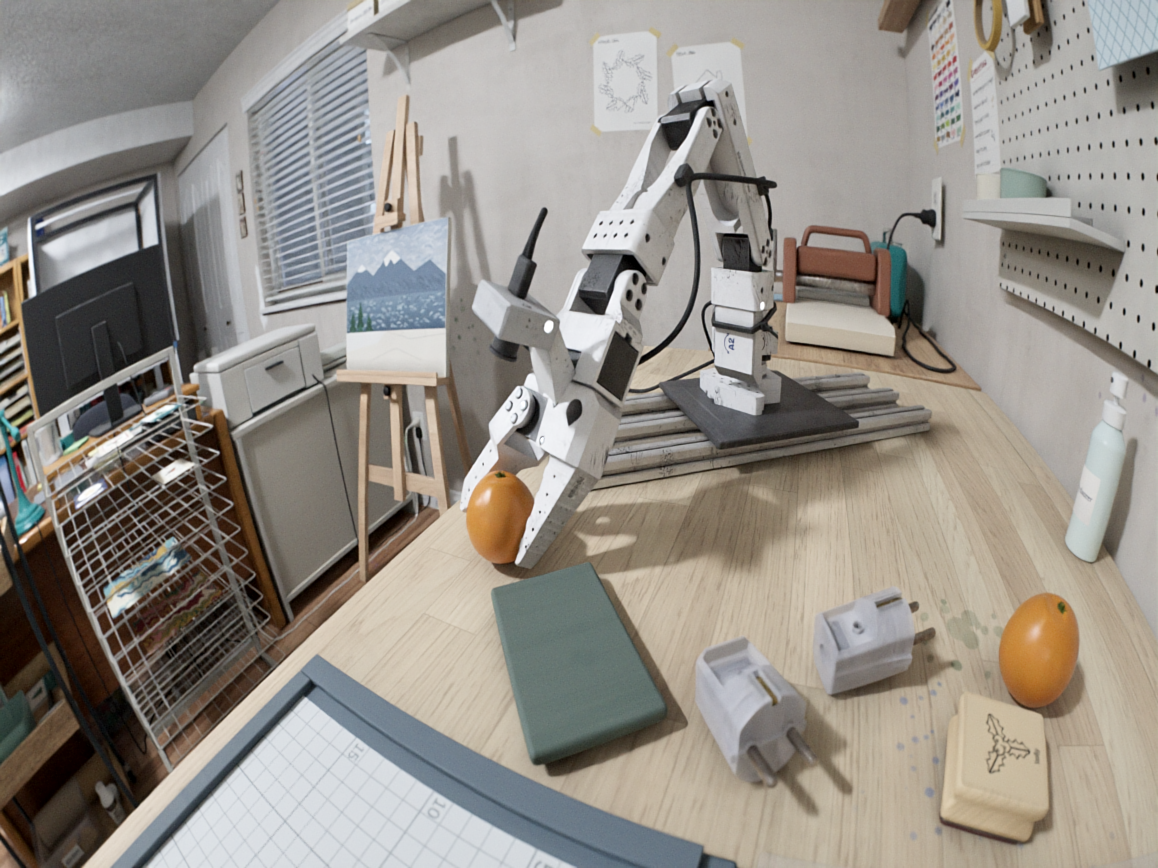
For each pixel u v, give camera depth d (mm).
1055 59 218
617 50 1245
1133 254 170
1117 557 222
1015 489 329
